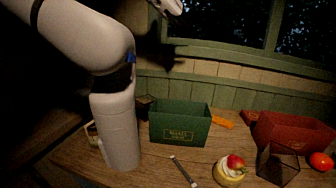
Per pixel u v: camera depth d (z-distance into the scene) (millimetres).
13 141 251
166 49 538
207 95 616
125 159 250
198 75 575
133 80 235
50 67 690
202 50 511
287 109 551
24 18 108
